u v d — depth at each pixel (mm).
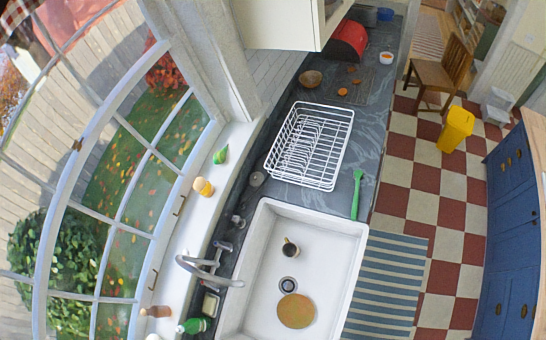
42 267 171
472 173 2065
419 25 3452
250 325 954
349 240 1159
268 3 553
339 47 1348
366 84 1336
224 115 931
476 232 1798
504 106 2247
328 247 1144
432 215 1890
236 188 976
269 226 1152
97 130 354
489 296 1330
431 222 1862
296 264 1106
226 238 932
